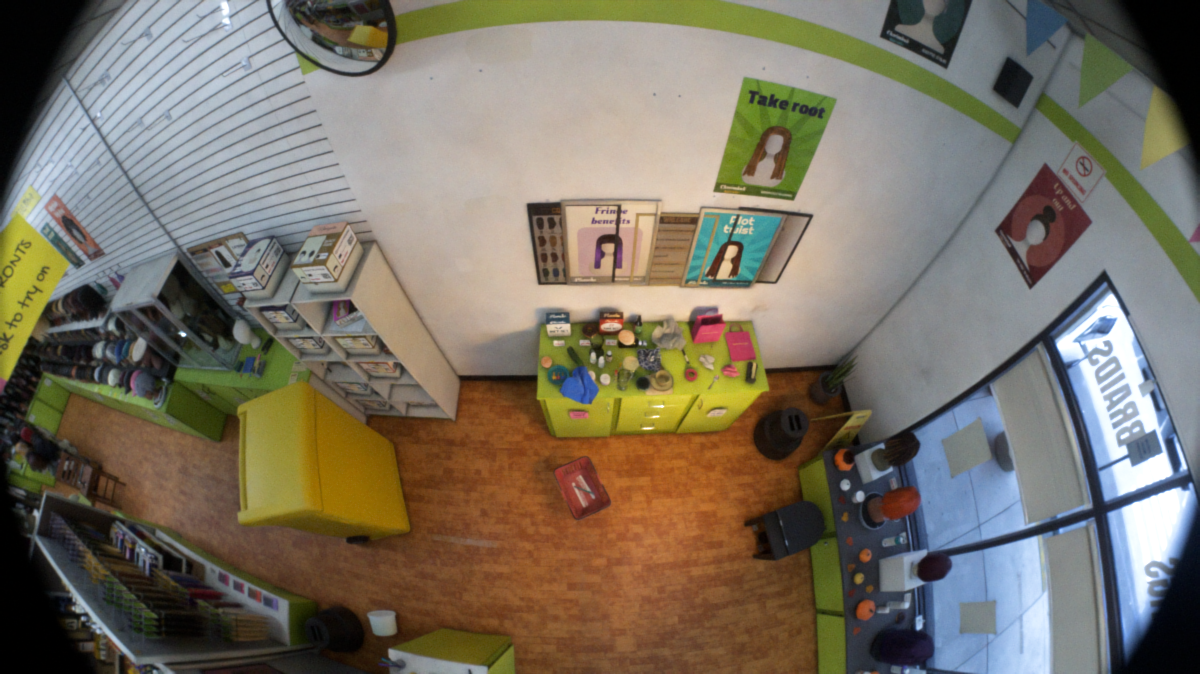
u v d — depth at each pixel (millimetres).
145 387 1754
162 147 899
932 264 2056
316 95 1069
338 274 1562
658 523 2719
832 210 1757
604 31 1056
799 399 3292
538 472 2917
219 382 2142
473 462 2931
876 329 2774
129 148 766
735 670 2038
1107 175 525
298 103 1069
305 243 1518
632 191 1697
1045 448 1057
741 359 2478
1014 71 723
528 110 1319
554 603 2363
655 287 2311
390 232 1798
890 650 1463
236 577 1712
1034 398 1196
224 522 2264
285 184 1400
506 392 3280
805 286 2322
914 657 1241
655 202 1736
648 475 2927
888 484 2345
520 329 2653
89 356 1675
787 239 1952
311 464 1650
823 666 1881
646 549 2608
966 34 745
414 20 923
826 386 3125
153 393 1886
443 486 2804
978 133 1150
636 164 1568
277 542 2308
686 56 1136
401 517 2513
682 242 1982
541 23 1015
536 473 2912
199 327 1904
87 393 2057
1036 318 1162
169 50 535
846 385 3222
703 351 2509
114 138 653
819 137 1390
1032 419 1193
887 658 1449
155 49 482
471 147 1439
